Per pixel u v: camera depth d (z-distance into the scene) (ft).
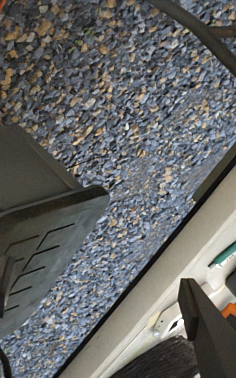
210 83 9.469
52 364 14.332
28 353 12.980
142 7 7.268
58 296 11.762
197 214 4.221
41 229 6.735
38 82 7.116
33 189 6.787
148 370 5.108
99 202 7.032
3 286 0.780
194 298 0.811
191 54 8.617
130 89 8.334
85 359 4.842
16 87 6.917
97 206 7.071
